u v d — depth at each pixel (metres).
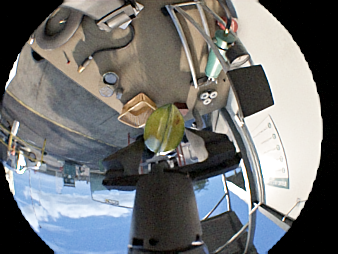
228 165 0.081
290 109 0.094
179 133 0.159
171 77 0.373
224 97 0.530
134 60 0.278
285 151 0.135
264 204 0.215
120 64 0.278
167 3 0.106
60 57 0.149
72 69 0.218
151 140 0.174
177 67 0.332
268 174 0.235
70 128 1.808
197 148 0.117
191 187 0.071
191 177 0.086
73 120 1.612
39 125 1.241
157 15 0.145
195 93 0.478
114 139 2.794
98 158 4.474
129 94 0.416
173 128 0.155
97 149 3.314
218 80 0.404
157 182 0.067
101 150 3.465
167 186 0.063
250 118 0.353
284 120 0.131
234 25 0.117
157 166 0.079
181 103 0.526
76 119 1.618
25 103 0.538
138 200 0.060
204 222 1.101
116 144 3.160
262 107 0.109
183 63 0.317
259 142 0.310
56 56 0.134
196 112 0.582
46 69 0.499
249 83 0.108
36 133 1.398
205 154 0.090
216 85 0.435
